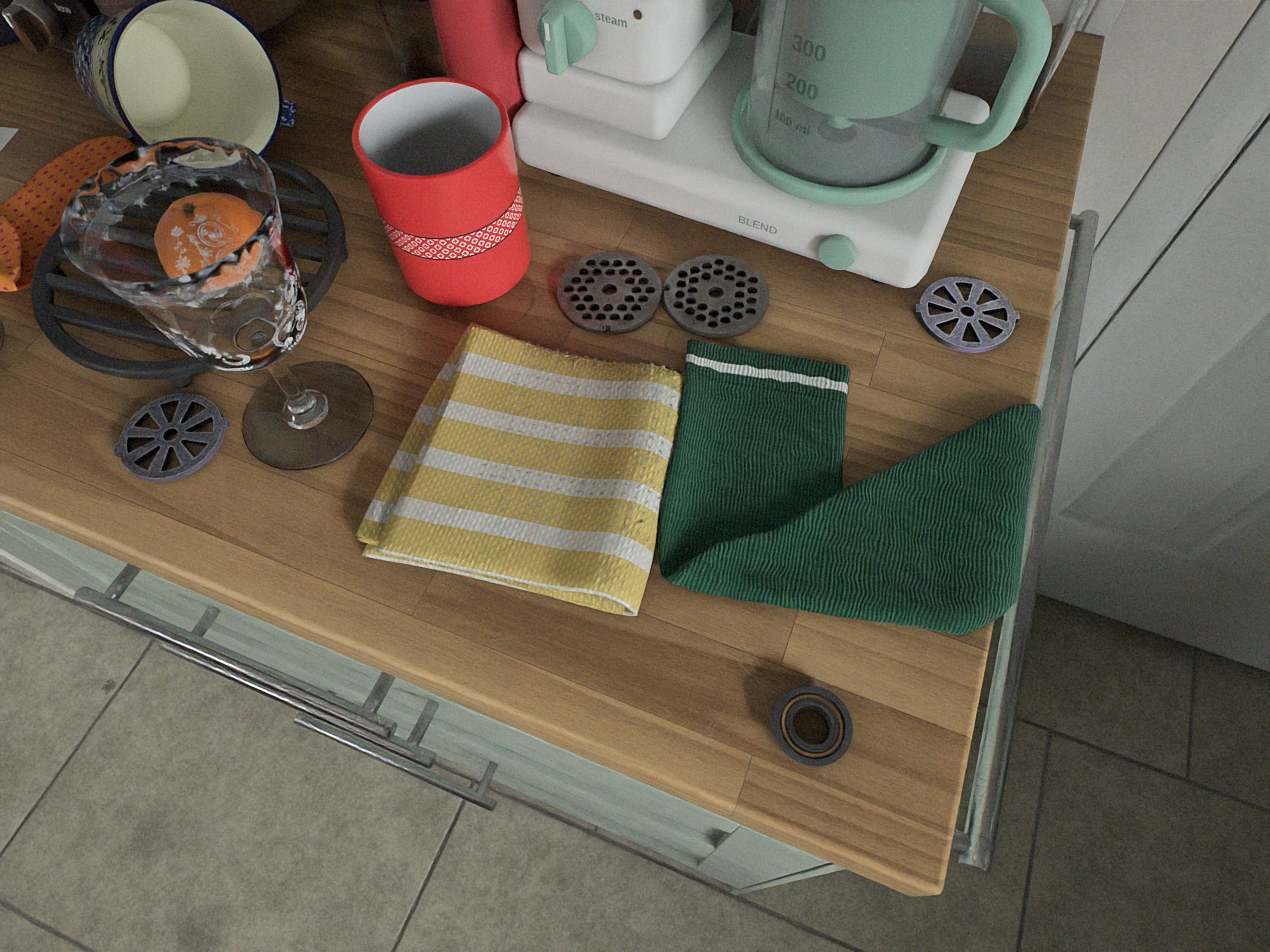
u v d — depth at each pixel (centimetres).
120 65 51.8
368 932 110.4
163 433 42.4
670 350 45.1
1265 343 78.6
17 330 46.5
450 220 40.9
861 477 40.9
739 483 40.5
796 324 45.9
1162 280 76.3
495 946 109.4
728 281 47.6
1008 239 49.0
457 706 56.6
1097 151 66.9
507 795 119.1
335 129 54.9
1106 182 68.8
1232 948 108.1
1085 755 120.6
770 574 37.6
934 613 36.3
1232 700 124.4
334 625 37.4
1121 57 60.4
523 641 36.9
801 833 32.8
